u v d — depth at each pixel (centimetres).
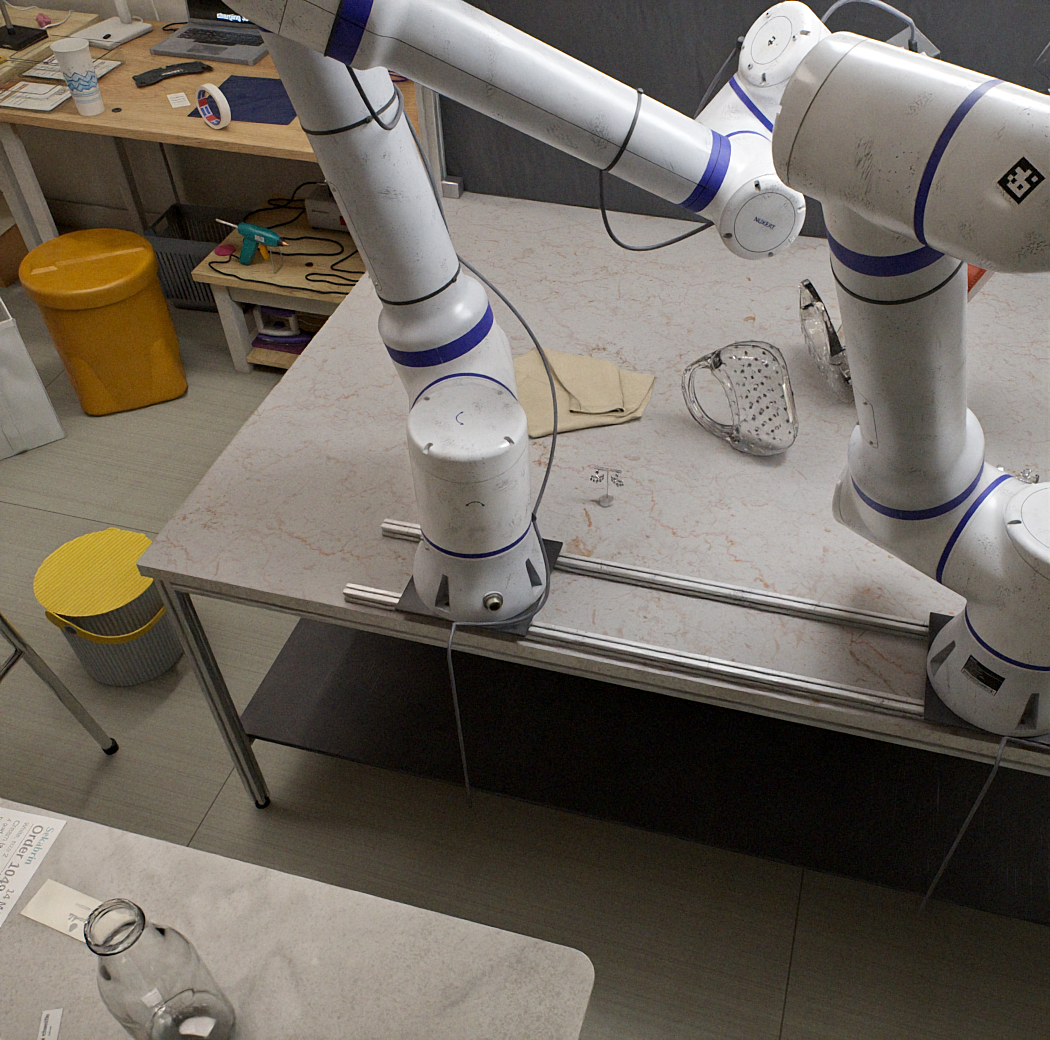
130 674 230.3
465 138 231.6
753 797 187.1
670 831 182.4
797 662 145.5
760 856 179.6
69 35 301.3
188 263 343.7
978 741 136.8
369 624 156.4
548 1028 106.2
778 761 192.3
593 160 112.0
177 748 221.6
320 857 204.2
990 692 131.5
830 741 195.4
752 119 122.3
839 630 149.5
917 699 141.1
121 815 210.5
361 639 212.3
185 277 327.5
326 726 197.5
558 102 106.0
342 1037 105.6
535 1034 105.8
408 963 110.9
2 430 280.5
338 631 213.8
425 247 129.4
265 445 177.8
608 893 199.1
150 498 275.7
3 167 291.8
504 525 137.5
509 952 111.7
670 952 191.2
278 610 159.1
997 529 121.7
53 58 286.3
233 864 118.7
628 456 176.0
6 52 290.6
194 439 292.6
